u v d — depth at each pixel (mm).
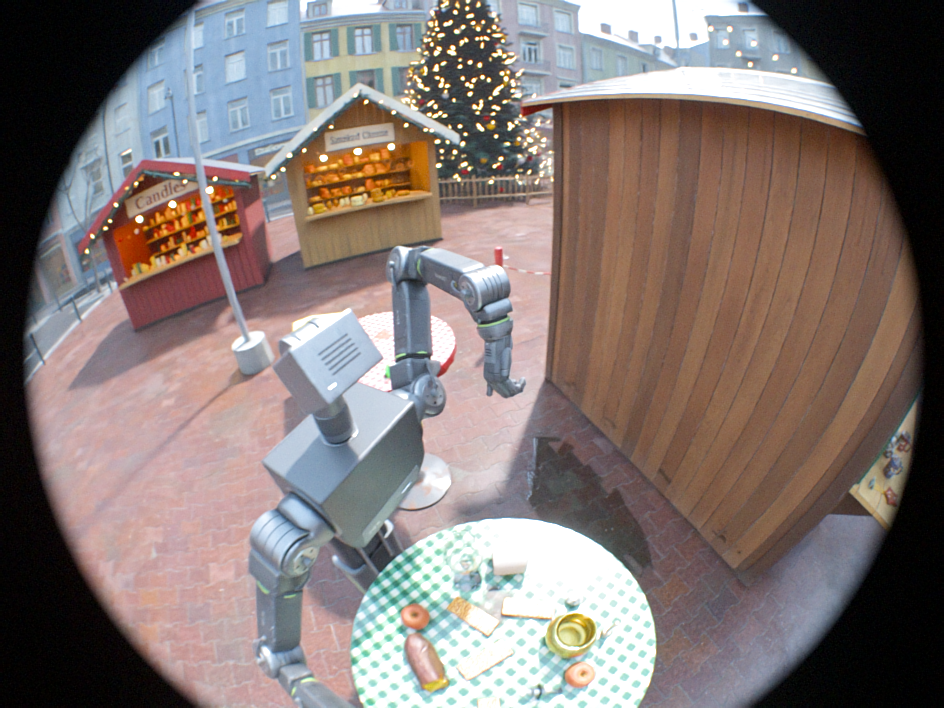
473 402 2873
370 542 949
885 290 580
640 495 2010
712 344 1436
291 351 410
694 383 1595
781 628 1005
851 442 786
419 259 725
